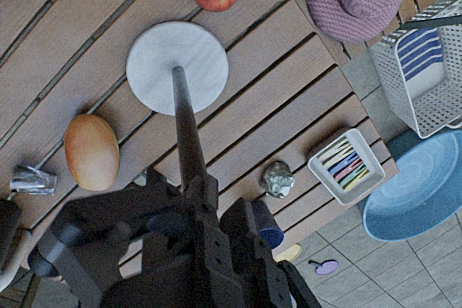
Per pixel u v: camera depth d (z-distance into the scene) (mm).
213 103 487
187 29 401
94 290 71
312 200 661
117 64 422
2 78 397
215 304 73
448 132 1375
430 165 1774
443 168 1820
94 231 76
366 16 639
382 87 1387
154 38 399
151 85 436
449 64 1332
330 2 659
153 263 383
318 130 556
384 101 1436
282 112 520
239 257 139
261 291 103
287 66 474
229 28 424
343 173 613
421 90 1437
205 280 82
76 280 73
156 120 484
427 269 2654
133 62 412
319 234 1939
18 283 1688
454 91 1347
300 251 1970
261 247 137
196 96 459
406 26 748
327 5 665
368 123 570
